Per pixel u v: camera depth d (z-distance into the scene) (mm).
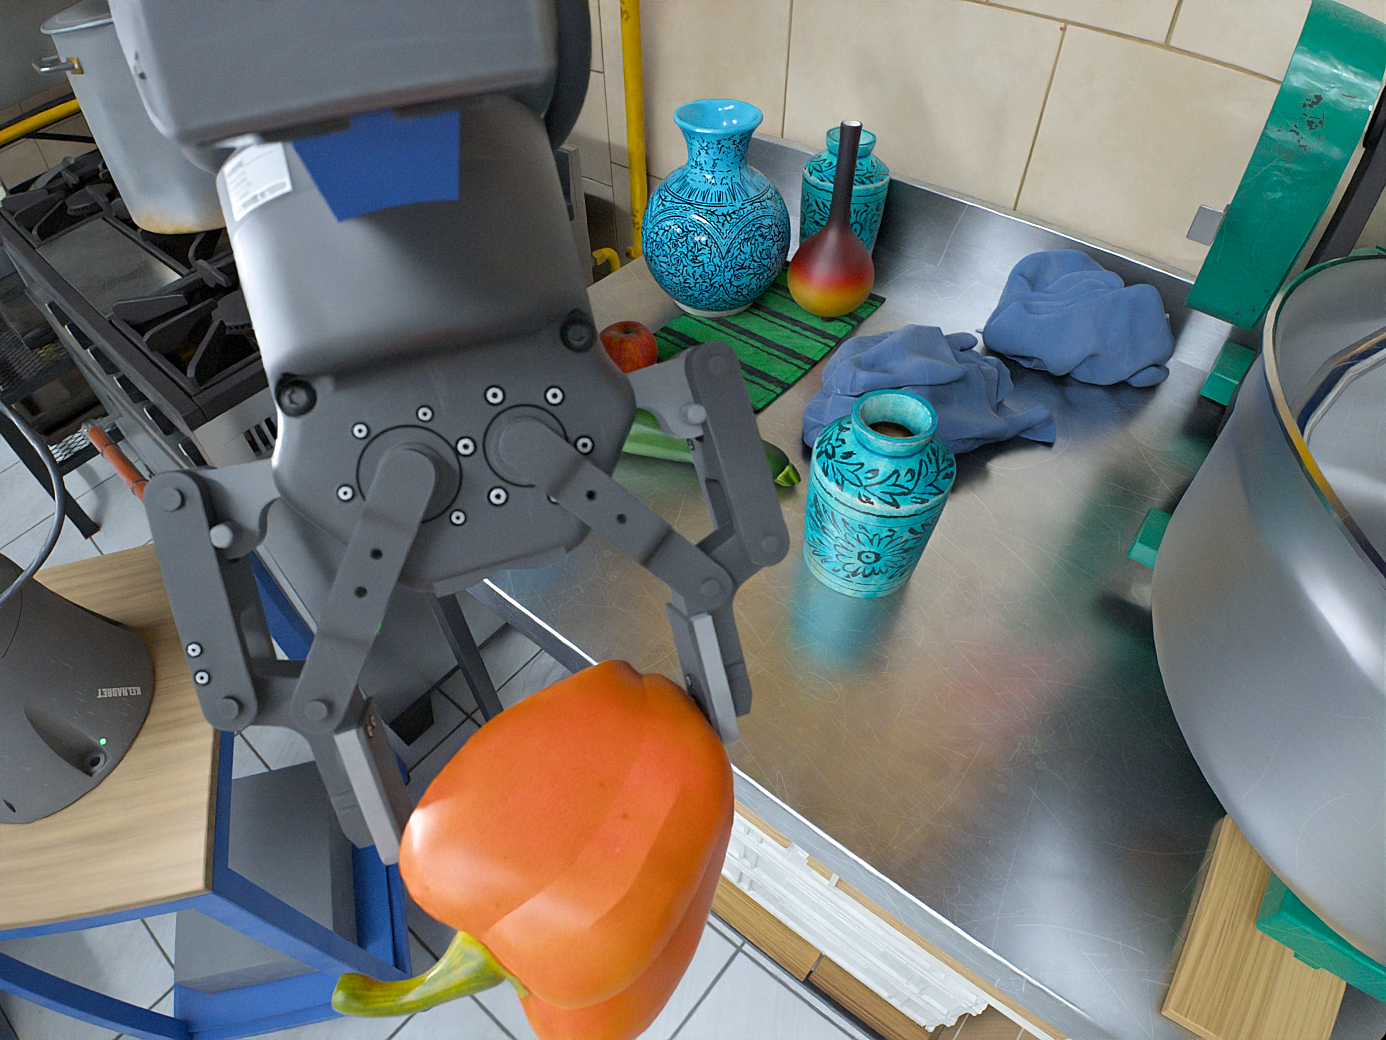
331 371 147
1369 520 534
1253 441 353
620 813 160
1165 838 467
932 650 571
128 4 64
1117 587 608
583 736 168
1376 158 450
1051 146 826
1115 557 629
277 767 1428
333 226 134
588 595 608
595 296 909
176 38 66
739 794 529
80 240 1091
